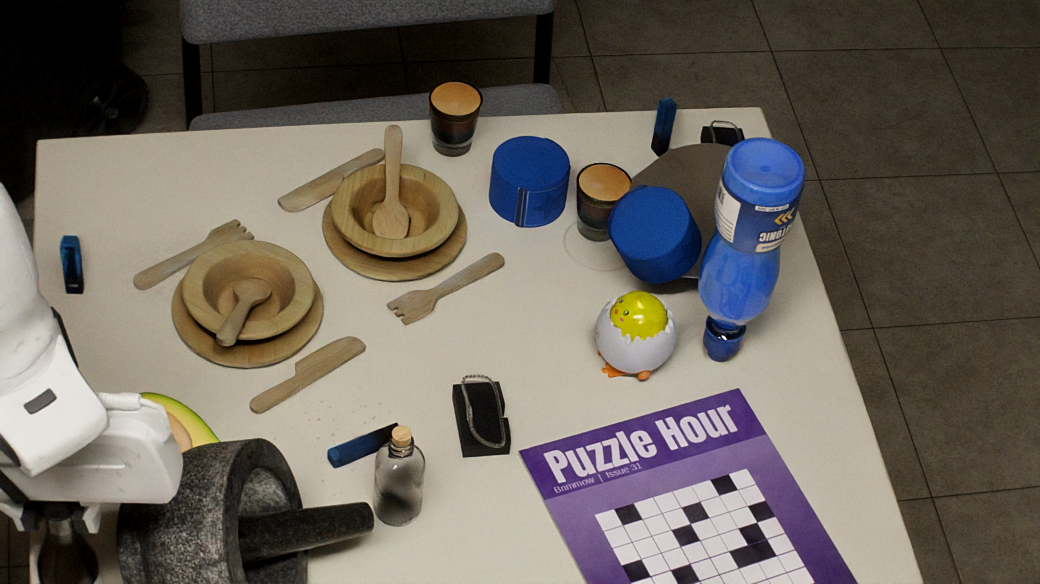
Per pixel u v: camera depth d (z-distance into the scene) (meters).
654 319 1.601
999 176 2.973
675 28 3.139
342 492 1.538
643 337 1.603
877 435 2.591
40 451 1.129
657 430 1.605
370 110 2.229
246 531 1.394
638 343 1.600
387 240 1.683
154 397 1.537
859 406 1.651
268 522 1.406
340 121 2.212
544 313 1.690
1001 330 2.747
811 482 1.590
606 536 1.527
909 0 3.260
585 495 1.553
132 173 1.760
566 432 1.602
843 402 1.652
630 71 3.054
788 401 1.647
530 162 1.744
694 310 1.709
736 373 1.664
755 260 1.547
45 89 2.598
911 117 3.048
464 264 1.721
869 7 3.233
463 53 3.046
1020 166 2.995
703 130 1.848
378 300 1.682
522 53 3.059
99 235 1.703
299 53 3.010
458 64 3.026
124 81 2.762
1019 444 2.602
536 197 1.729
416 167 1.749
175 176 1.762
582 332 1.679
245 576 1.440
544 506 1.548
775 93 3.053
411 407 1.604
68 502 1.286
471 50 3.052
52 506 1.281
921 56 3.157
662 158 1.724
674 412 1.620
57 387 1.152
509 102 2.261
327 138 1.815
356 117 2.219
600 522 1.536
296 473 1.546
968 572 2.446
